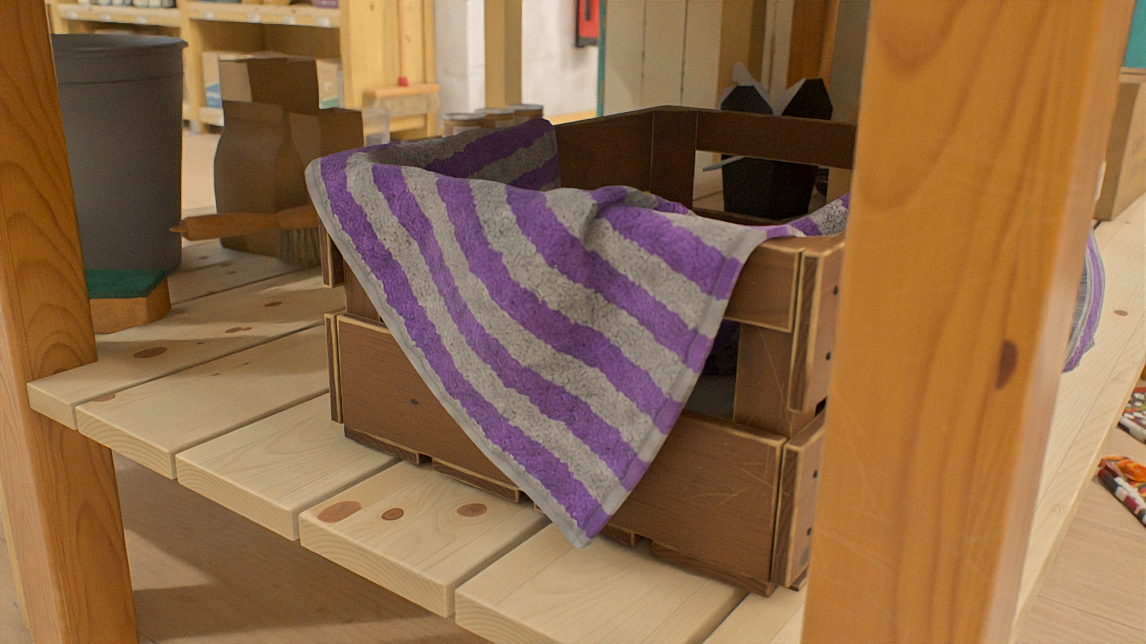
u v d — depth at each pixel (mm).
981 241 275
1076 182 268
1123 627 931
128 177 1081
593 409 467
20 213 656
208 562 1006
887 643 326
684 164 852
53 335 691
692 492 460
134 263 1120
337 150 1317
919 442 301
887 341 299
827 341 420
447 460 553
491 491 540
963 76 267
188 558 1012
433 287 507
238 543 1040
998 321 278
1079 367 747
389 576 489
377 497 541
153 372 704
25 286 668
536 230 452
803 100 1139
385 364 562
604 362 461
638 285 440
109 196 1072
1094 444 621
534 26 3547
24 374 680
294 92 1386
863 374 306
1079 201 279
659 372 438
